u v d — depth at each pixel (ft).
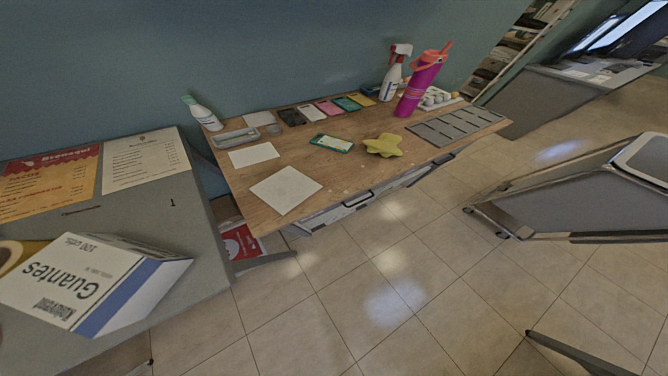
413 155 1.723
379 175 1.541
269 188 1.387
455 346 2.766
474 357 2.693
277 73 1.855
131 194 1.267
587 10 3.781
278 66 1.796
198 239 1.079
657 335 2.935
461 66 3.408
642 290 3.356
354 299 3.113
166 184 1.333
